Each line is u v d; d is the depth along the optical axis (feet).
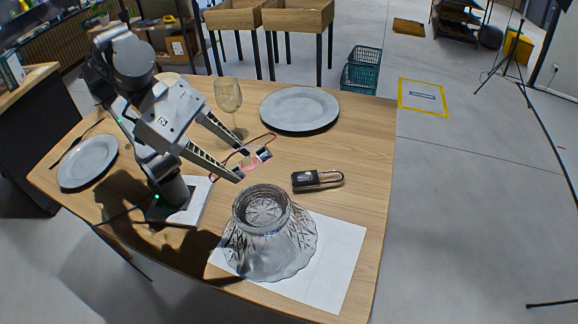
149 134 1.113
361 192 2.178
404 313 3.552
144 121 1.077
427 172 5.528
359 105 3.050
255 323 3.603
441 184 5.269
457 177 5.369
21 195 5.481
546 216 4.368
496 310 3.299
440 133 6.424
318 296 1.603
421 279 3.910
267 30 7.086
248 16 6.925
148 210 2.060
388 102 3.082
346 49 10.241
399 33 11.746
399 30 11.748
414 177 5.453
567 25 6.117
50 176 2.475
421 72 8.807
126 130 1.796
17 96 3.591
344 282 1.659
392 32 11.849
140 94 1.144
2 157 3.512
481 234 4.340
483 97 7.673
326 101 3.022
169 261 1.795
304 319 1.520
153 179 1.750
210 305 3.801
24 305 3.348
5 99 3.463
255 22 7.096
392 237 4.517
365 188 2.205
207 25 7.484
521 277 3.592
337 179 2.289
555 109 7.253
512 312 3.203
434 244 4.330
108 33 1.054
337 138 2.658
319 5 7.616
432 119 6.846
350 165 2.395
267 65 9.422
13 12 10.679
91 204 2.177
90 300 3.687
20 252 4.208
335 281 1.669
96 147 2.759
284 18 6.682
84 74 1.572
